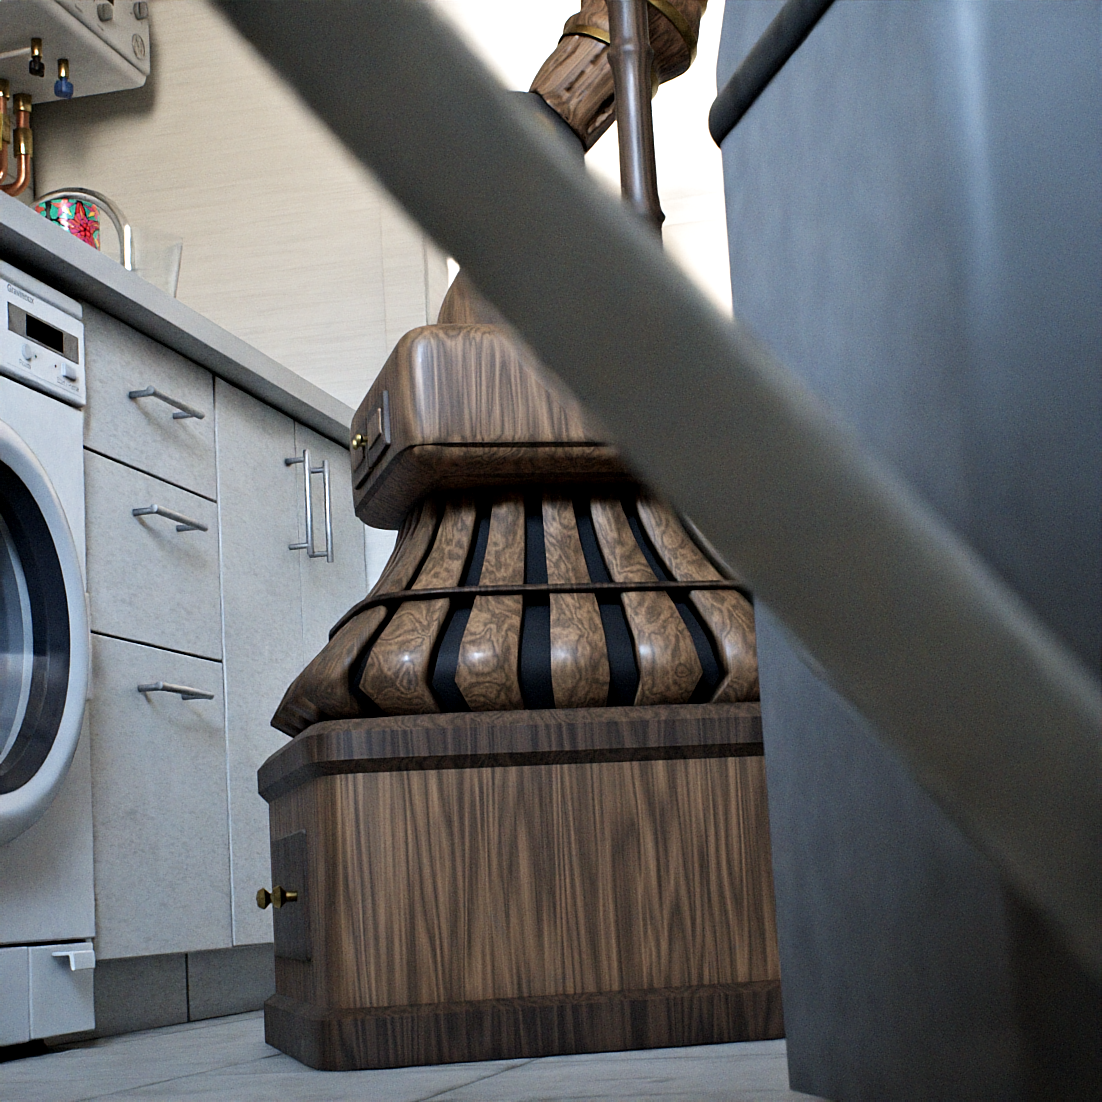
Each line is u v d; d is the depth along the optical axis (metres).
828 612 0.245
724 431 0.249
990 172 0.975
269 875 2.892
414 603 1.920
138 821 2.508
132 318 2.592
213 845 2.716
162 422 2.684
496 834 1.834
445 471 1.939
